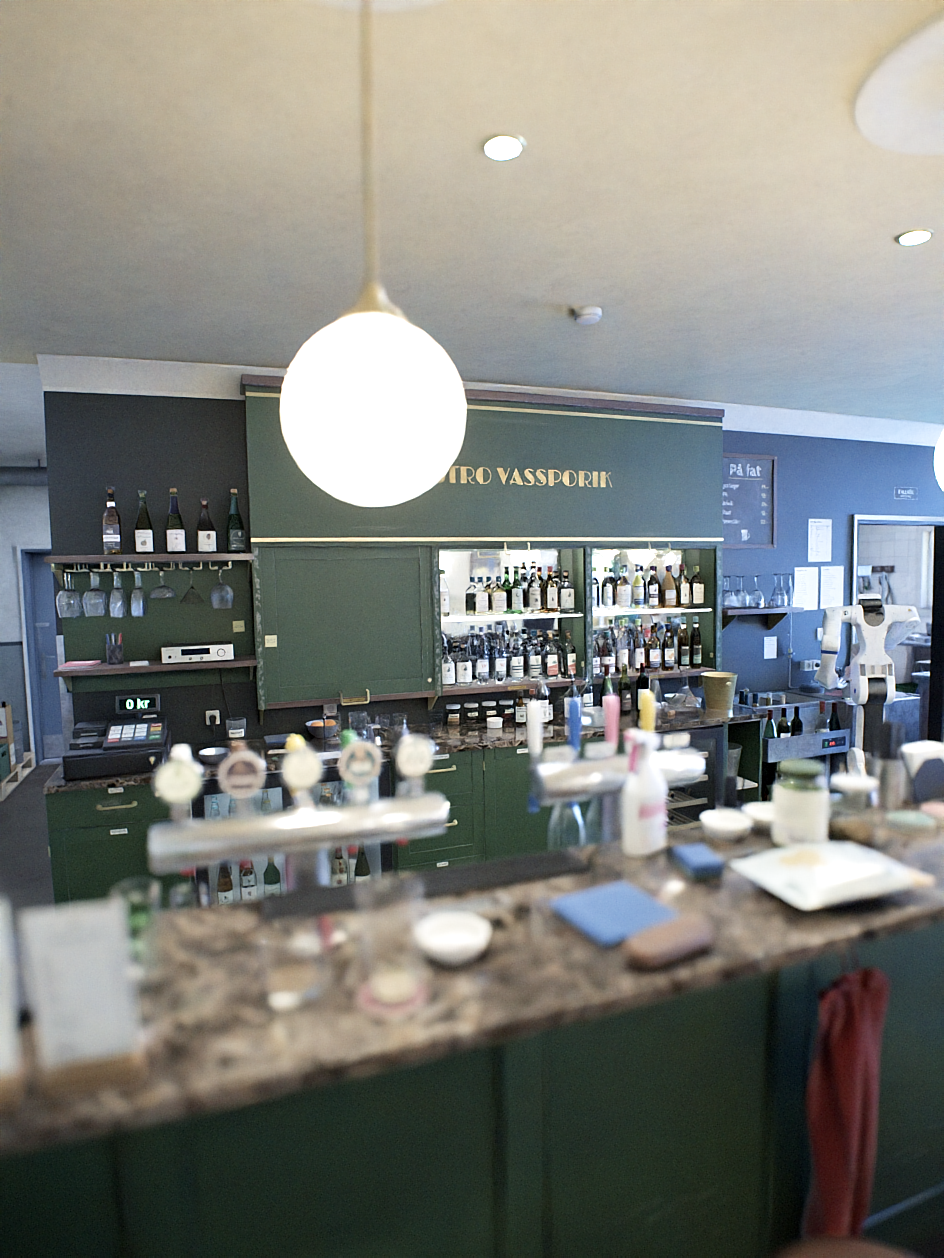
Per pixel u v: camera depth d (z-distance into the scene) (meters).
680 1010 1.332
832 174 1.869
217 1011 0.943
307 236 2.193
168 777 1.273
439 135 1.692
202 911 1.237
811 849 1.287
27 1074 0.813
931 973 1.569
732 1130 1.401
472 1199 1.211
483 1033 0.907
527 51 1.411
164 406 3.514
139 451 3.491
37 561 6.977
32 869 4.352
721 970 1.032
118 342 3.107
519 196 1.984
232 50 1.382
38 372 3.496
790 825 1.438
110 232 2.114
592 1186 1.295
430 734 3.784
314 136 1.682
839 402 4.496
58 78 1.433
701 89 1.530
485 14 1.309
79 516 3.421
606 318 2.971
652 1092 1.325
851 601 5.119
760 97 1.555
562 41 1.383
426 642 3.860
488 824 3.619
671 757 1.610
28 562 6.899
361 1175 1.138
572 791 1.513
